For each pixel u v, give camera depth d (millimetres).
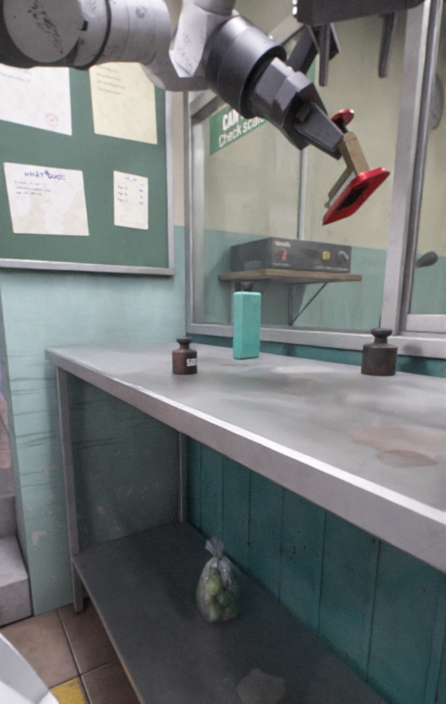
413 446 334
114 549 1331
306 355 955
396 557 806
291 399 509
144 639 968
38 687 293
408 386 596
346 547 914
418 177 716
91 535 1395
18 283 1145
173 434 1491
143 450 1440
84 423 1313
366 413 441
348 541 908
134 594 1121
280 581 1134
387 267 757
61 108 1110
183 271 1397
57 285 1198
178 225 1358
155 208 1293
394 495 249
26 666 284
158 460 1478
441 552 225
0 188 1071
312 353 938
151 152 1256
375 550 843
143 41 494
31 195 1109
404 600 802
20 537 1469
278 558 1124
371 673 893
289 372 727
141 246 1292
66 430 1220
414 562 774
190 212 1329
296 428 385
